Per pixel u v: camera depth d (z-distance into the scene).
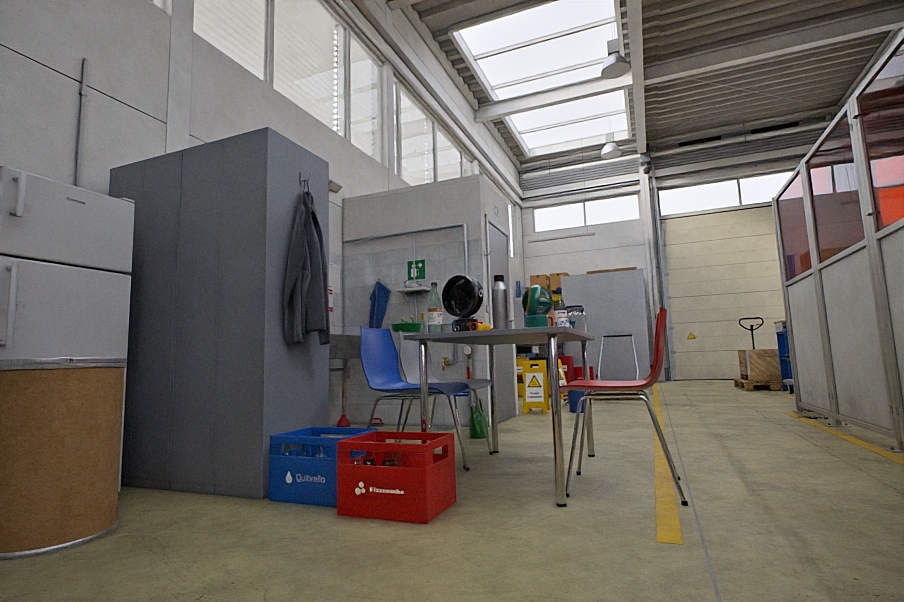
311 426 2.572
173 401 2.493
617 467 2.643
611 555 1.474
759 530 1.641
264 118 4.273
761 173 11.120
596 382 2.498
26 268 2.007
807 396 4.518
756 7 7.420
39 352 2.027
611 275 7.980
